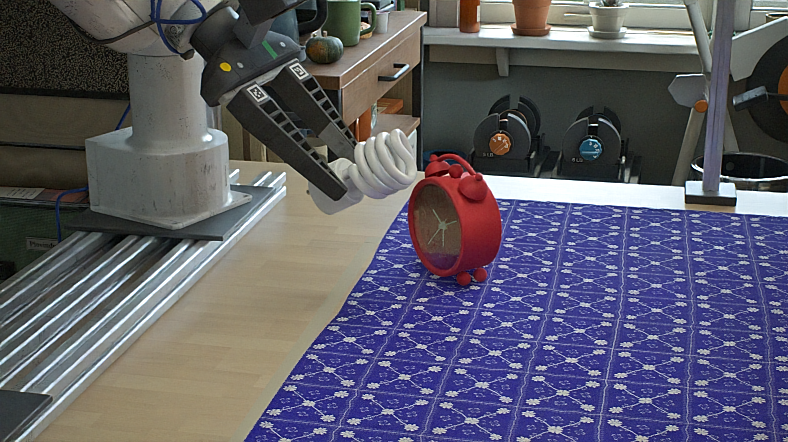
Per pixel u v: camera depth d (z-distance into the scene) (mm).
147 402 994
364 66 2435
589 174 3346
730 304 1182
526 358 1067
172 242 1331
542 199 1504
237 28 1124
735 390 1008
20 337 1042
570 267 1278
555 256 1309
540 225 1407
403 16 2912
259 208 1434
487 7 3759
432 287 1226
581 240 1358
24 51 2231
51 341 1079
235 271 1274
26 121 2270
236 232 1354
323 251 1330
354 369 1048
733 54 3281
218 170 1326
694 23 3224
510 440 929
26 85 2249
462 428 947
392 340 1104
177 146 1305
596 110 3698
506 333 1118
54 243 1958
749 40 3260
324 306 1183
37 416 945
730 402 988
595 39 3512
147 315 1132
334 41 2360
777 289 1218
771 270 1267
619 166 3388
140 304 1112
